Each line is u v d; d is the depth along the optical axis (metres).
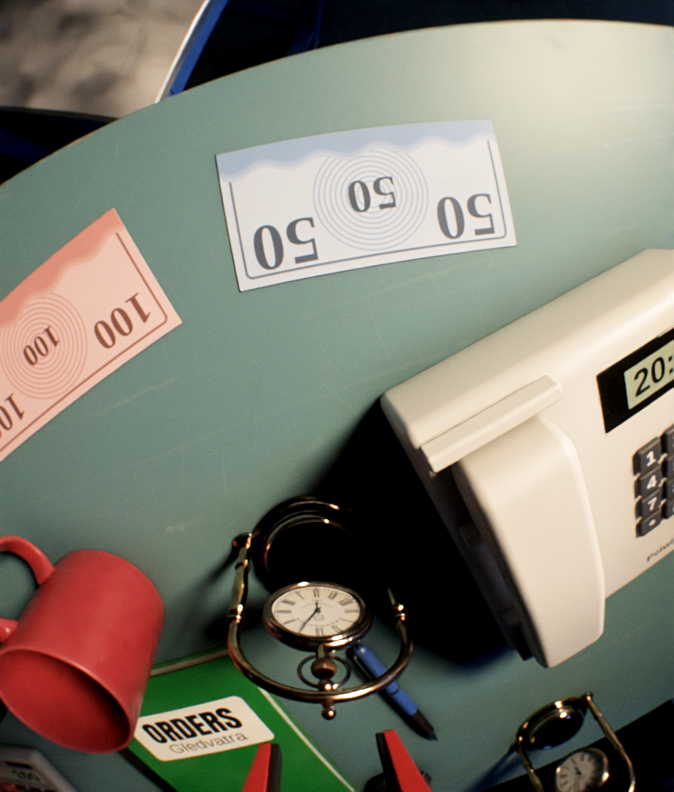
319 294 0.251
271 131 0.226
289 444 0.268
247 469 0.269
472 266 0.256
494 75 0.228
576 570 0.205
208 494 0.270
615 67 0.231
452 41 0.221
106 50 0.260
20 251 0.222
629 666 0.357
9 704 0.186
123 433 0.256
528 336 0.229
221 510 0.273
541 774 0.873
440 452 0.187
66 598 0.219
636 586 0.330
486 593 0.260
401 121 0.232
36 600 0.217
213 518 0.274
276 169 0.231
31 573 0.270
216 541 0.278
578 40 0.225
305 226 0.240
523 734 0.357
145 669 0.228
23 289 0.227
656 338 0.201
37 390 0.242
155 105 0.213
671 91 0.238
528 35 0.222
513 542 0.189
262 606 0.293
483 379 0.210
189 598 0.286
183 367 0.251
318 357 0.259
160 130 0.218
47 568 0.247
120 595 0.244
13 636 0.185
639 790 0.727
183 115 0.217
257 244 0.239
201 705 0.294
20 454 0.250
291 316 0.252
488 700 0.341
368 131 0.230
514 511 0.182
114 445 0.257
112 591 0.242
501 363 0.215
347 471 0.276
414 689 0.326
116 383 0.249
